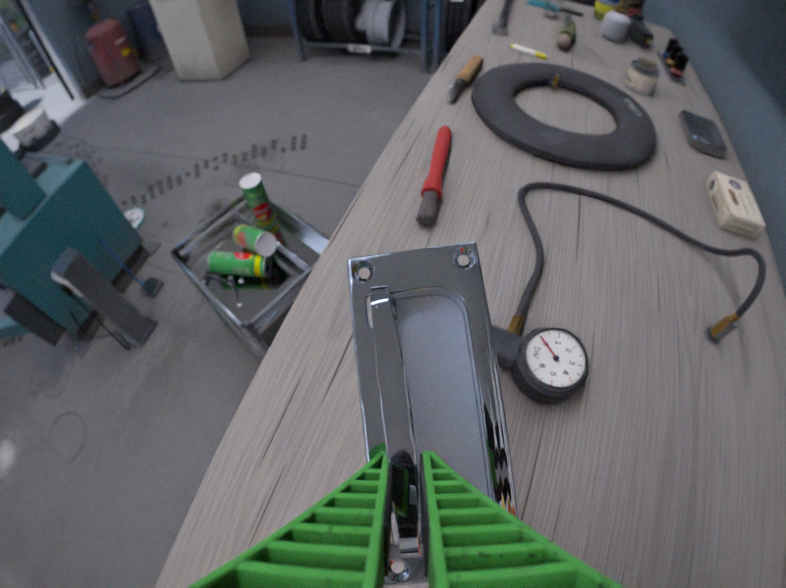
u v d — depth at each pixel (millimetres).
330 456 328
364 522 92
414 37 2575
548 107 624
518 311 383
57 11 2119
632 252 442
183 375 1322
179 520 1044
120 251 1441
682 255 439
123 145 2220
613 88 627
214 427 1218
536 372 329
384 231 466
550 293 413
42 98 3073
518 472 315
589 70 723
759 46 491
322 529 83
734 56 586
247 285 1071
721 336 353
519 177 517
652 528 276
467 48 766
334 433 339
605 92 618
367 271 435
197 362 1350
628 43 846
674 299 404
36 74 3069
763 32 474
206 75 2582
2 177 855
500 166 530
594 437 327
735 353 361
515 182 511
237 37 2546
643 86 662
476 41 792
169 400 1268
